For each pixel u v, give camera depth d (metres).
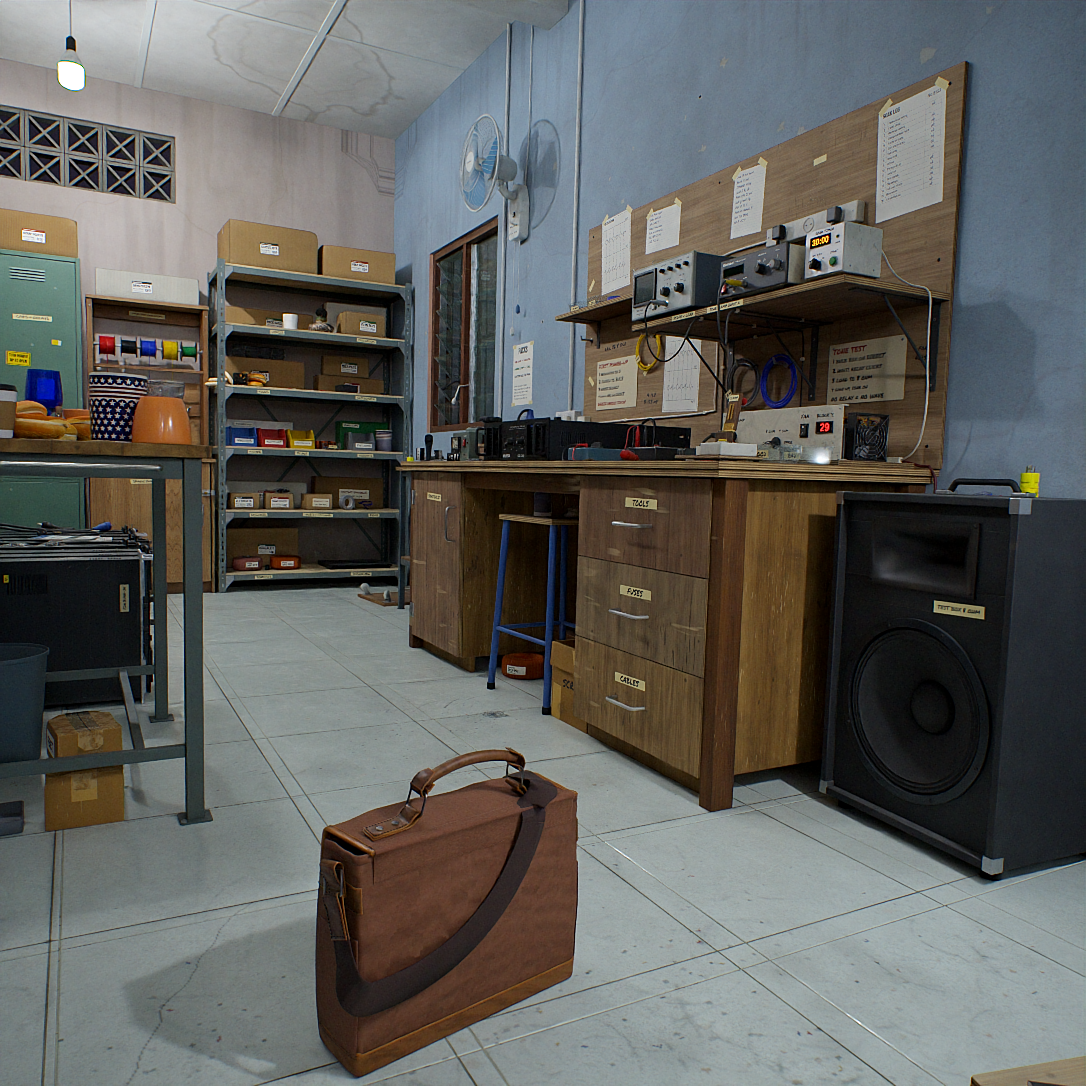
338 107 5.700
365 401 6.277
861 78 2.564
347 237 6.146
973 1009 1.335
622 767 2.411
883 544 2.018
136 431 1.855
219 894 1.631
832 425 2.255
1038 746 1.754
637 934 1.531
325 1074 1.153
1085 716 1.805
